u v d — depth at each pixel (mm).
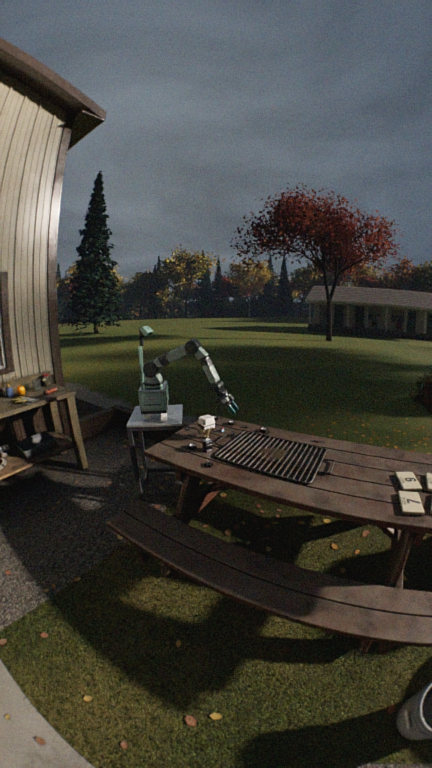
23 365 2340
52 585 1125
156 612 1107
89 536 1627
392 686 527
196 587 1311
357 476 1264
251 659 842
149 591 1249
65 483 2220
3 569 1103
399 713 358
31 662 582
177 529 1309
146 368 1911
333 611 778
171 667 779
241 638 970
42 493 2007
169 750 328
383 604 751
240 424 1974
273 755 311
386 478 1211
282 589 926
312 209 12255
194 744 374
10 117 1366
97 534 1662
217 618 1096
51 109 1717
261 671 769
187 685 685
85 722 372
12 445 2245
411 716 285
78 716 391
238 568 1058
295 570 1026
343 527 1759
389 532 1211
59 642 768
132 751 287
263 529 1820
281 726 459
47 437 2438
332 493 1151
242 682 712
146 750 308
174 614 1108
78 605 1044
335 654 804
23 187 1876
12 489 1957
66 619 927
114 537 1661
